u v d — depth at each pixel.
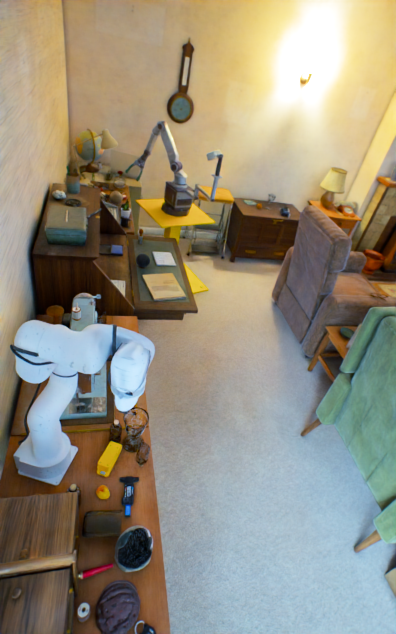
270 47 3.164
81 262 1.571
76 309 1.257
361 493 2.073
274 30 3.094
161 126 2.676
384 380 1.657
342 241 2.342
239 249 3.836
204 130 3.487
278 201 4.133
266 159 3.791
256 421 2.332
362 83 3.505
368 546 1.770
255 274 3.813
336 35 3.212
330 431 2.380
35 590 0.730
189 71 3.135
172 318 1.933
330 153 3.888
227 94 3.328
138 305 1.823
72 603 0.762
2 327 1.125
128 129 3.350
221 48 3.097
